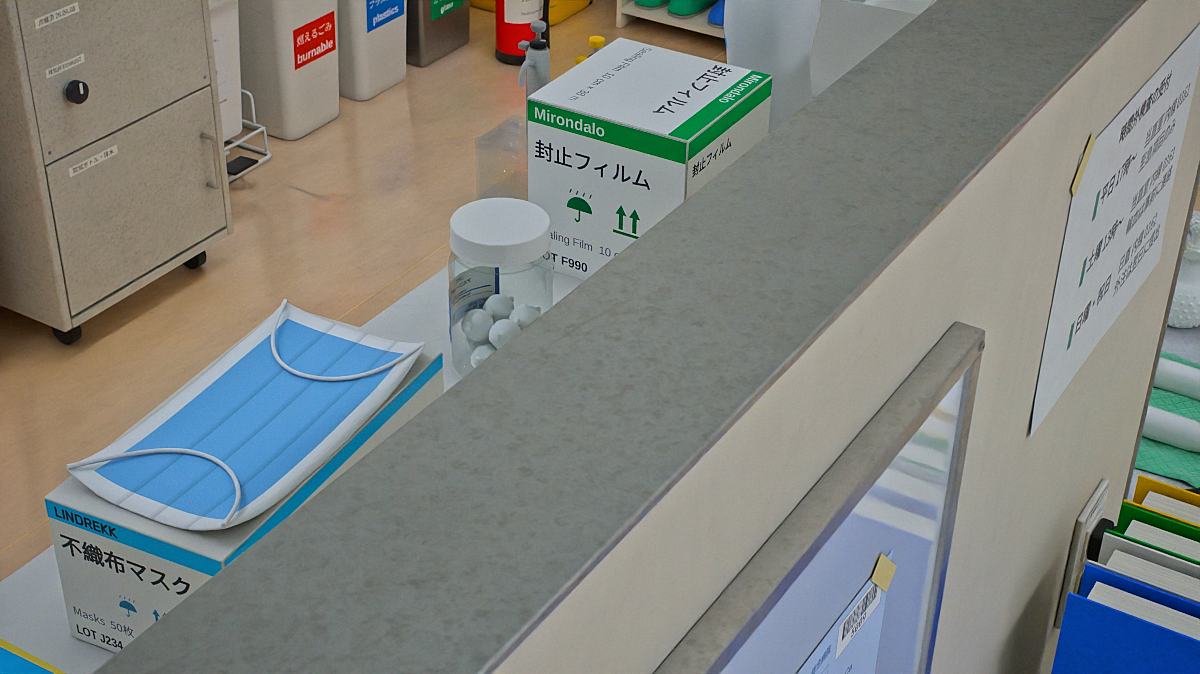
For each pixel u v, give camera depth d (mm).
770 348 723
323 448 824
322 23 4078
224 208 3562
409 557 605
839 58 1352
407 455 655
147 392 3242
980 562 1163
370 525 619
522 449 660
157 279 3590
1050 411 1212
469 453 657
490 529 619
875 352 824
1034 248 1031
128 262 3360
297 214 3837
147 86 3261
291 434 833
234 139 4146
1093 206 1129
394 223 3810
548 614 587
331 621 576
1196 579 1270
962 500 1065
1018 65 976
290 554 605
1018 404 1119
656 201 1069
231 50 3874
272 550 607
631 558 642
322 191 3931
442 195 3925
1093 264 1183
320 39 4091
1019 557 1273
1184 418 1808
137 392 3242
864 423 843
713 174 1083
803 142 888
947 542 987
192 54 3340
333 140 4151
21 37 2966
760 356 717
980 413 1038
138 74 3231
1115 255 1240
